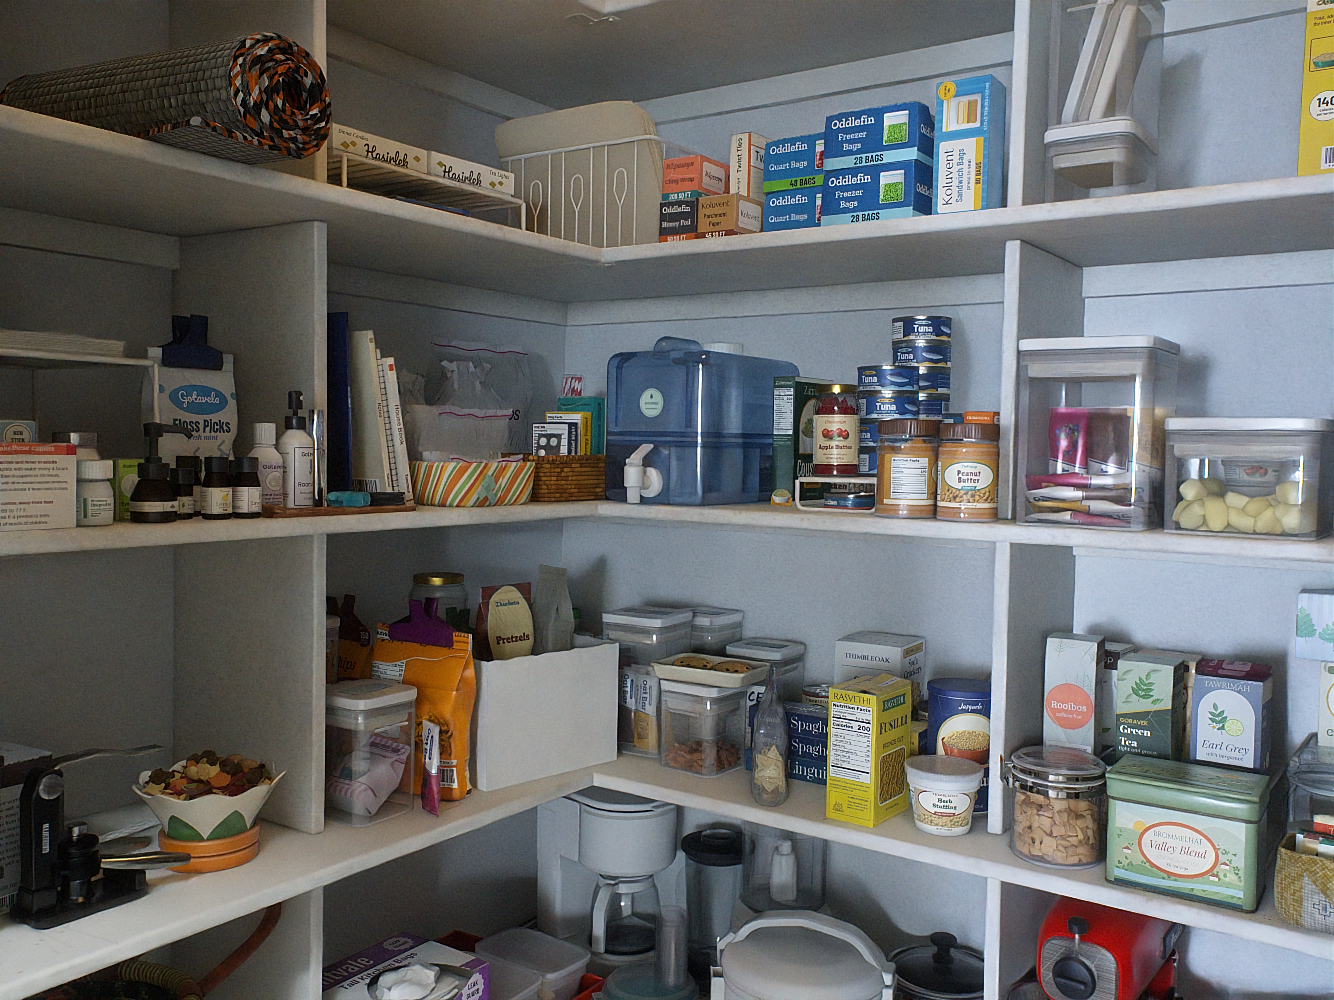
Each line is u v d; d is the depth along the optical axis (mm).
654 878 2157
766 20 1692
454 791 1576
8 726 1428
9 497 1050
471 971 1662
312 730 1437
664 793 1658
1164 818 1302
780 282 1879
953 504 1415
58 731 1477
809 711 1726
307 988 1454
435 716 1578
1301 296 1540
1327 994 1549
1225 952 1616
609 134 1761
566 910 2042
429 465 1525
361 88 1820
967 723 1555
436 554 1988
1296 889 1226
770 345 1986
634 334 2147
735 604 2041
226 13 1488
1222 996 1620
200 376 1384
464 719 1582
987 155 1410
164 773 1339
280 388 1453
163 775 1335
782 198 1617
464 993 1601
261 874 1315
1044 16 1485
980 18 1674
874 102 1868
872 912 1911
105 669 1523
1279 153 1550
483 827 2112
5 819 1202
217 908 1225
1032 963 1611
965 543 1783
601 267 1750
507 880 2171
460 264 1749
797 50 1818
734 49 1818
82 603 1494
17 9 1405
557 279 1891
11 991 1058
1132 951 1362
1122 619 1676
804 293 1926
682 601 2104
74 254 1454
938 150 1443
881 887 1900
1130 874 1323
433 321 1960
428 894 2008
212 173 1183
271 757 1483
